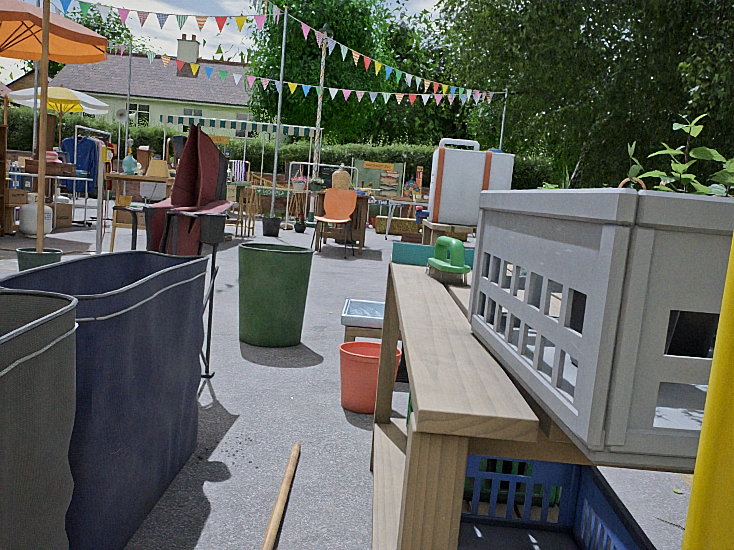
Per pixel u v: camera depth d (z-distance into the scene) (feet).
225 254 22.486
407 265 4.931
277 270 9.840
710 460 0.655
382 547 3.770
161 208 6.892
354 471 5.858
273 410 7.261
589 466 3.850
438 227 8.368
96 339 3.674
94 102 45.255
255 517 4.890
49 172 25.177
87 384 3.696
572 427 1.396
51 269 4.388
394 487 4.564
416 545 1.656
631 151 2.377
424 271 4.623
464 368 2.002
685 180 2.199
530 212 1.828
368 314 9.694
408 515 1.646
